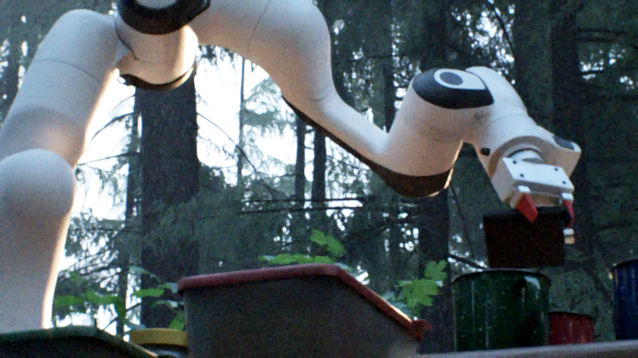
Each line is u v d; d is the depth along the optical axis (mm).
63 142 2075
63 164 1973
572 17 14101
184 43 2154
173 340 1700
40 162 1952
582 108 14692
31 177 1938
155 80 2213
